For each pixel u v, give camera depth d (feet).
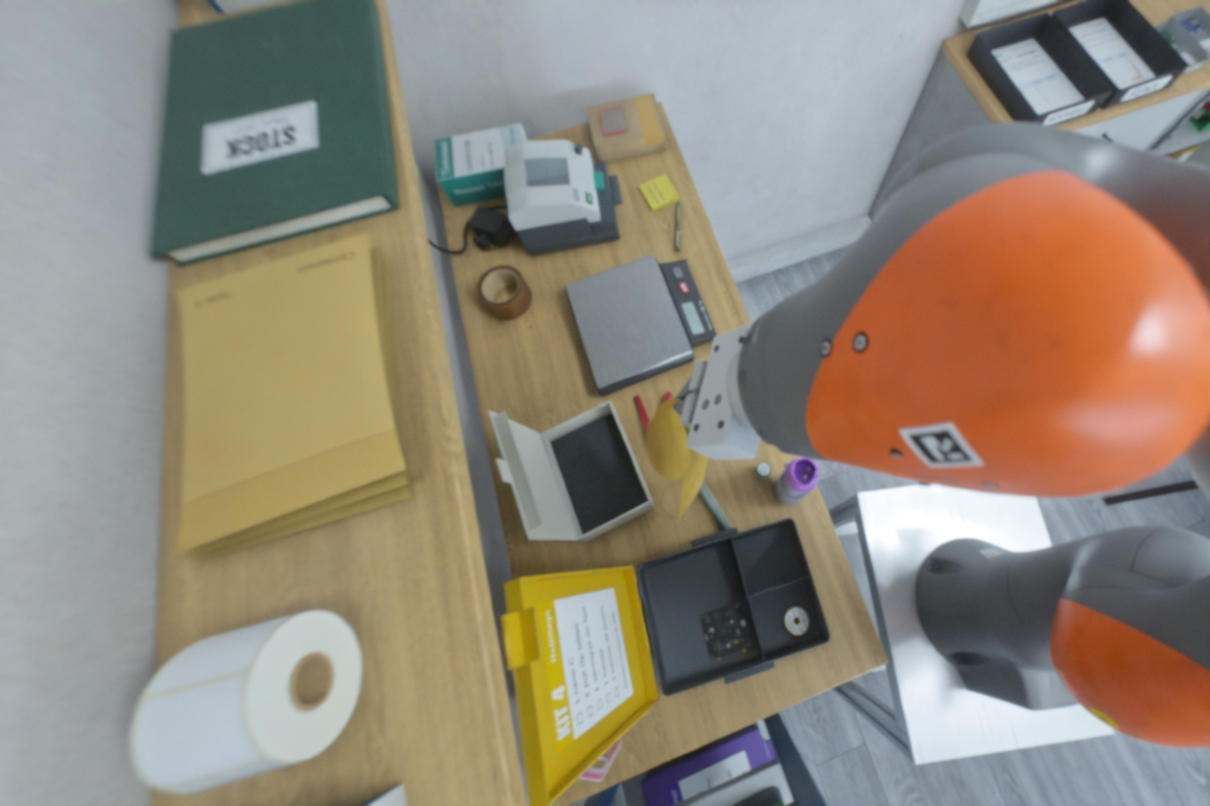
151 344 1.257
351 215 1.402
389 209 1.415
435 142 3.350
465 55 3.210
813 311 0.716
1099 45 4.416
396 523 1.131
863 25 4.066
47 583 0.917
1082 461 0.488
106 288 1.189
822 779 4.853
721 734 2.416
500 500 2.798
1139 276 0.424
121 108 1.383
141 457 1.149
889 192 0.730
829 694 5.094
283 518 1.084
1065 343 0.435
